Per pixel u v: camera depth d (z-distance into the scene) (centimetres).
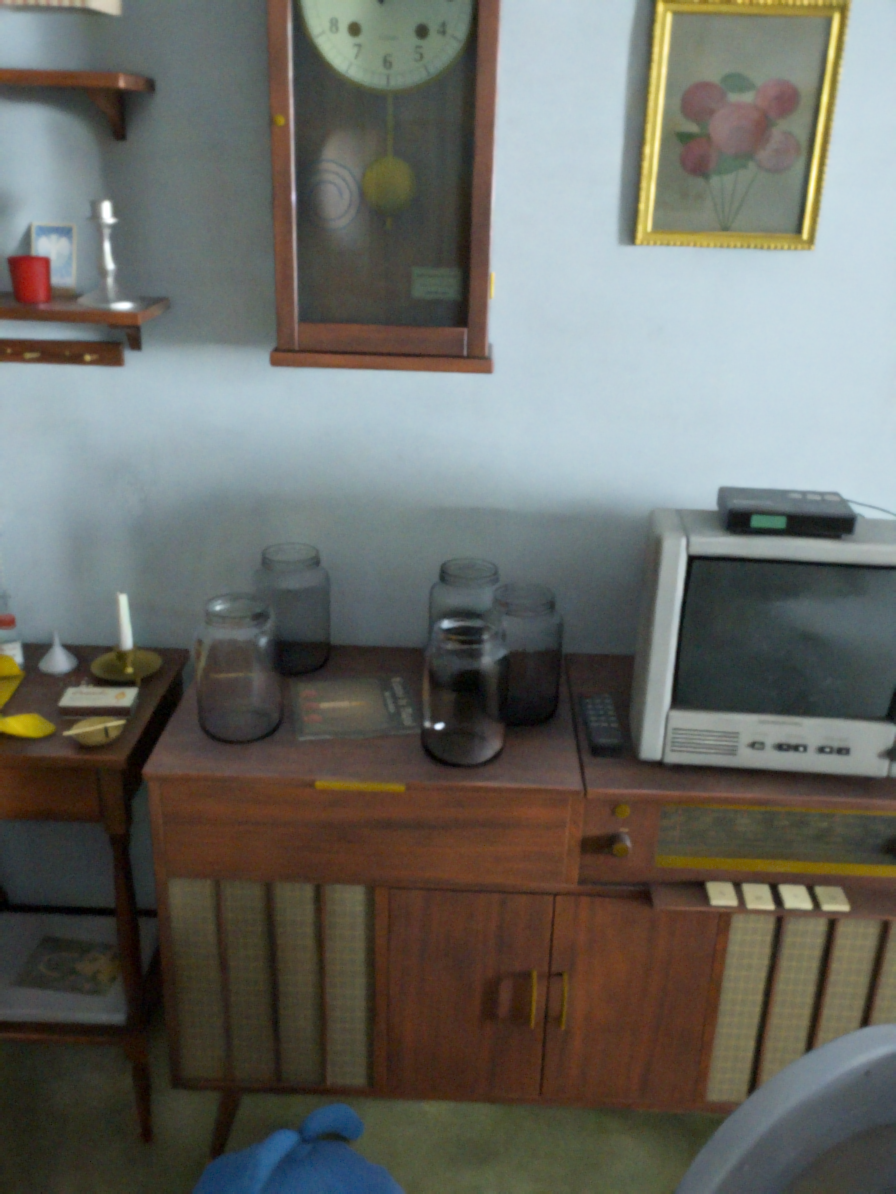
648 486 181.4
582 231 167.3
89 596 191.2
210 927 162.3
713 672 149.3
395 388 176.7
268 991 166.3
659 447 179.0
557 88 160.3
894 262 167.8
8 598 191.7
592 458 180.0
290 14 144.8
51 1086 198.7
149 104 162.5
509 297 171.1
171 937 162.8
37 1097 196.4
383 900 159.1
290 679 178.4
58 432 180.7
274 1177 140.1
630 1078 169.7
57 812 163.6
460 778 152.3
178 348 175.3
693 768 156.6
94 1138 188.8
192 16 158.2
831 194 164.5
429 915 159.8
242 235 168.8
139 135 164.0
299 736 160.5
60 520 186.2
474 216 152.9
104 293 162.0
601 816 153.6
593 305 171.2
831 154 162.5
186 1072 172.5
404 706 169.9
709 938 159.9
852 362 173.3
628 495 182.1
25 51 160.4
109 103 156.1
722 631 146.9
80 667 184.8
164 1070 202.7
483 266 155.3
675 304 170.8
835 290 169.5
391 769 153.9
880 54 157.7
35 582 190.5
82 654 189.4
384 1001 165.8
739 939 160.7
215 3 157.5
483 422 178.3
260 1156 134.5
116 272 171.3
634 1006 164.7
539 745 161.2
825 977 162.1
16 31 159.5
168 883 159.7
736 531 143.6
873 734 150.7
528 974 163.1
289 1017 168.0
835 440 177.9
